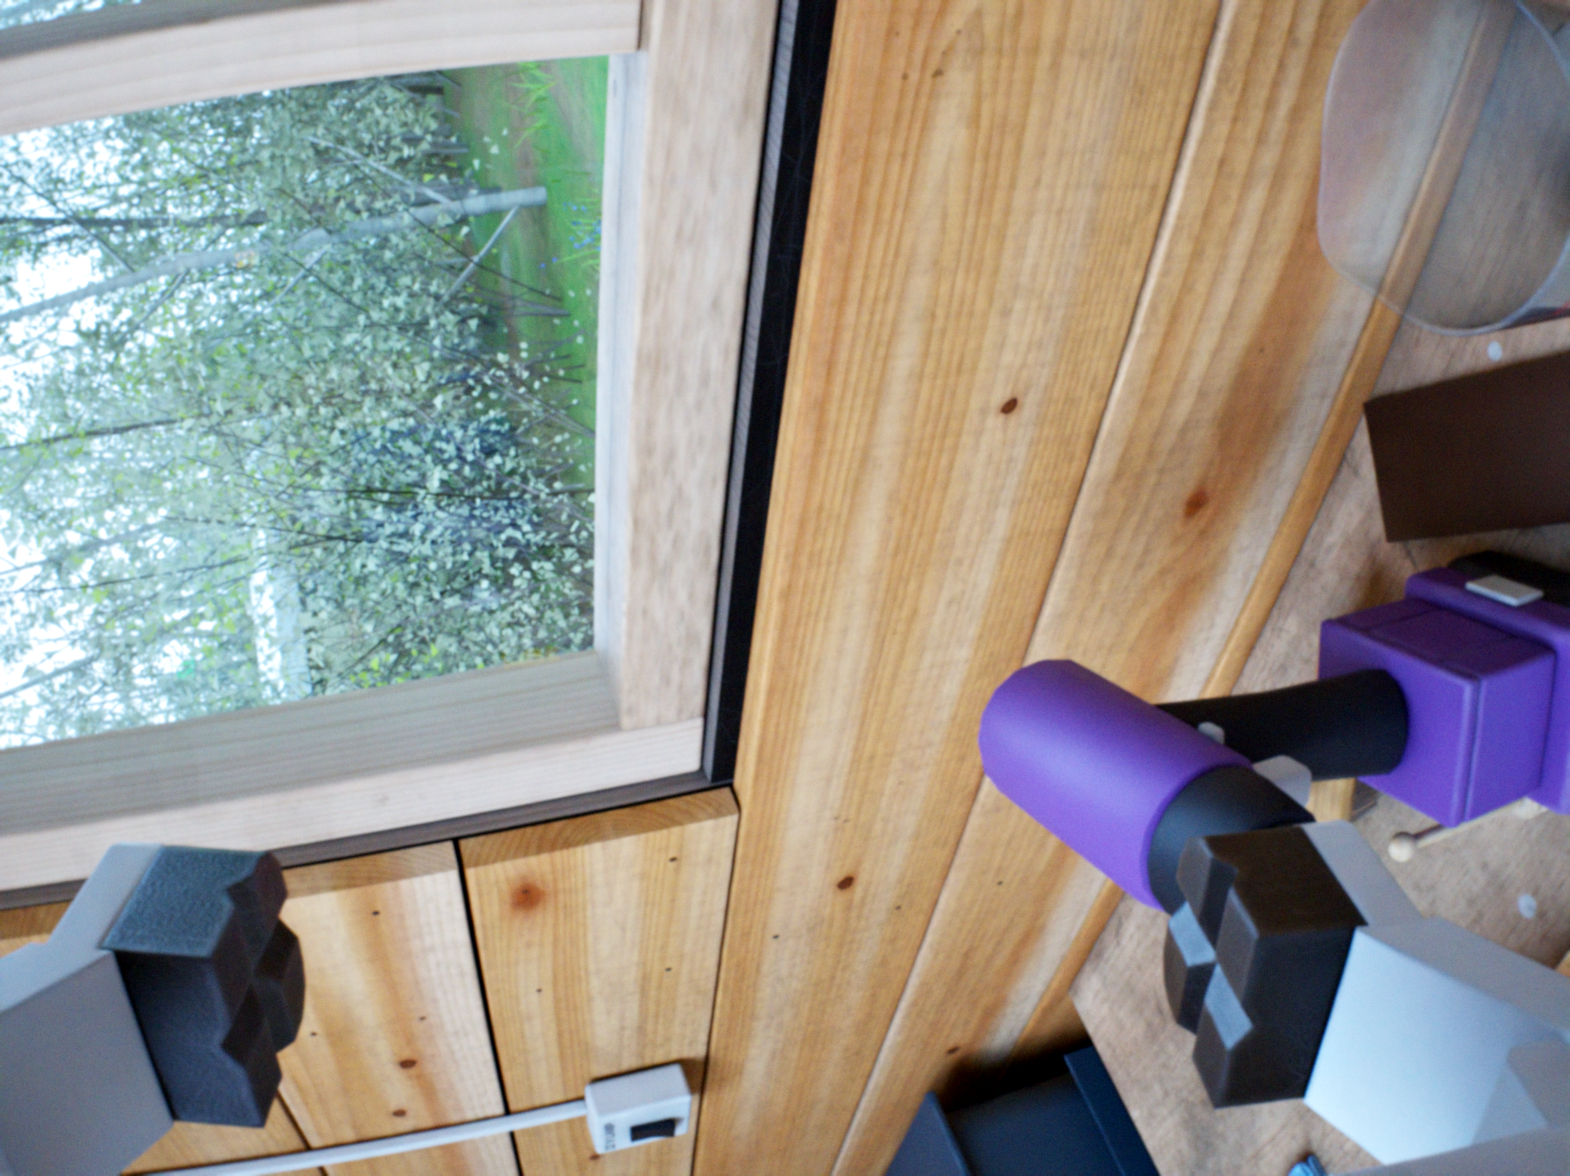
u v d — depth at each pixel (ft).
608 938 2.372
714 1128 3.247
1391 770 1.524
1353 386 2.007
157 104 1.206
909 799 2.383
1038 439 1.834
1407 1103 0.282
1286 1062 0.308
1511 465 1.708
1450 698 1.427
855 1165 3.904
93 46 1.133
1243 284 1.762
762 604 1.934
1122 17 1.391
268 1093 0.305
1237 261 1.727
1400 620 1.626
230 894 0.306
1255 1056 0.306
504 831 2.144
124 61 1.158
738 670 2.059
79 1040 0.265
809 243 1.531
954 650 2.110
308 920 2.030
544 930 2.280
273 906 0.325
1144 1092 3.010
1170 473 1.996
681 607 1.960
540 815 2.162
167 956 0.277
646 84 1.375
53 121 1.166
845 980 2.841
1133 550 2.099
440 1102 2.652
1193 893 0.337
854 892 2.561
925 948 2.873
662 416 1.698
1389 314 1.915
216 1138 2.487
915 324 1.613
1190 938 0.345
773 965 2.669
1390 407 1.938
